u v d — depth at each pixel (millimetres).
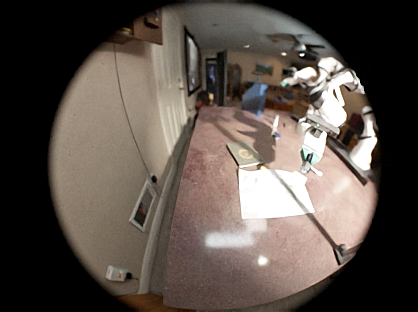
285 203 371
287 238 277
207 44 3113
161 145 1112
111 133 464
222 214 355
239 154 570
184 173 495
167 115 1230
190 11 983
